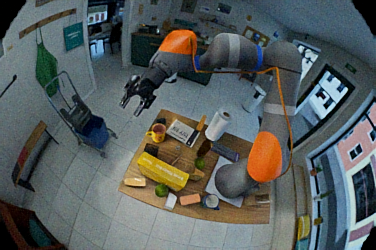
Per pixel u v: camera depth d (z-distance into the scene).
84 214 0.788
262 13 2.072
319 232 0.552
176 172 0.512
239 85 3.448
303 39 1.645
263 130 0.392
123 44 2.118
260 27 2.491
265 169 0.354
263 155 0.364
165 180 0.512
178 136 0.836
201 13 2.693
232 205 0.635
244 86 3.529
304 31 1.380
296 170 1.357
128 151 1.433
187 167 0.730
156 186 0.567
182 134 0.855
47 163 0.868
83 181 1.011
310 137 1.469
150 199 0.562
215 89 2.849
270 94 0.353
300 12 0.751
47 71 0.640
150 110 1.933
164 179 0.505
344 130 0.782
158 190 0.543
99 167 1.190
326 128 1.128
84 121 0.994
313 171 1.206
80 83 1.425
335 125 0.930
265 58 0.335
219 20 2.761
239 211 0.616
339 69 0.730
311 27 0.923
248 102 2.509
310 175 1.241
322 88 1.261
